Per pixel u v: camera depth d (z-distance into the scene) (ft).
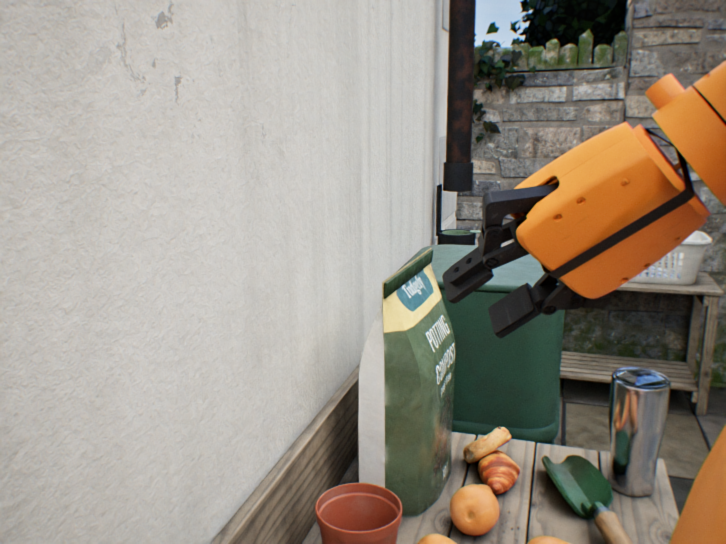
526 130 11.684
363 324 4.063
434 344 3.180
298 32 2.836
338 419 3.421
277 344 2.815
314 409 3.305
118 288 1.772
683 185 1.337
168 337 2.016
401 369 3.021
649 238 1.469
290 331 2.945
